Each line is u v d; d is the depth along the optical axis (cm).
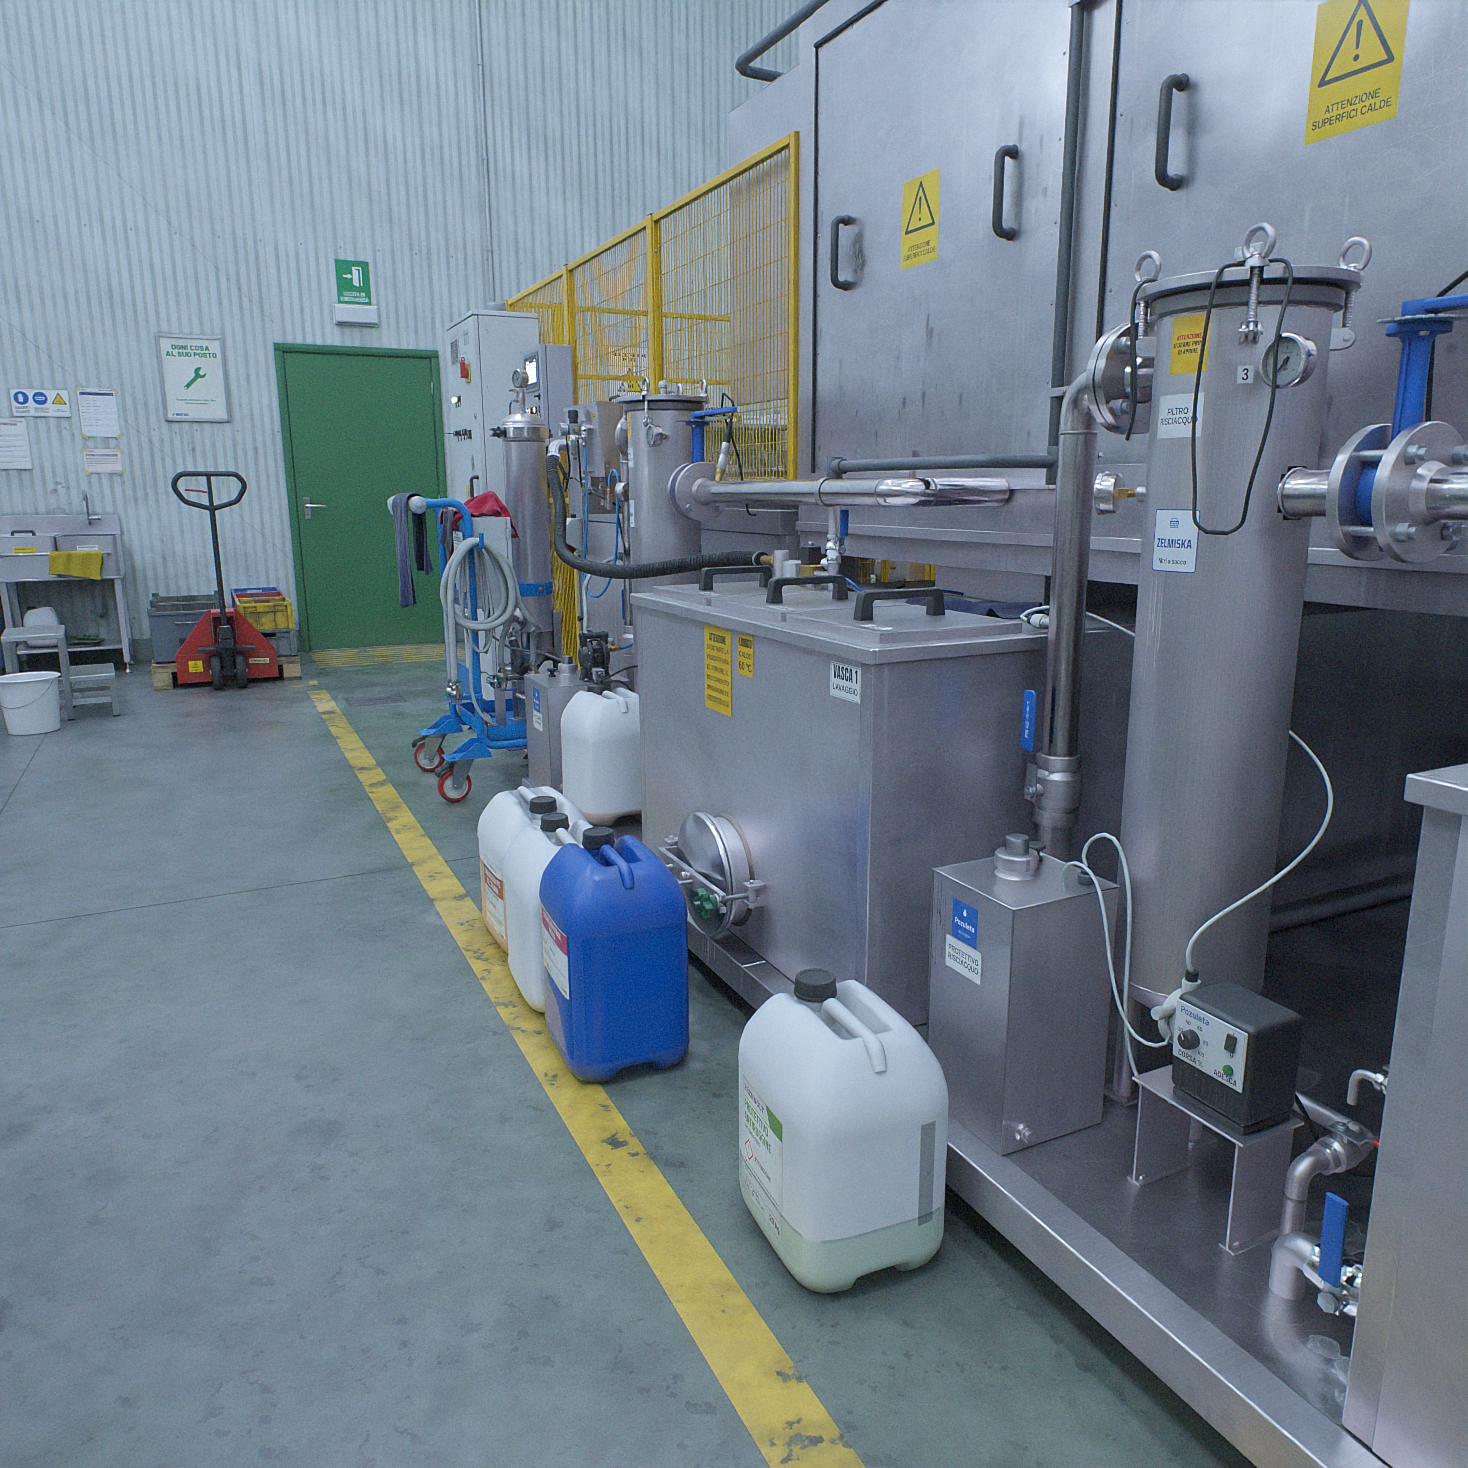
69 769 456.8
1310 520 149.3
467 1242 168.8
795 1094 152.2
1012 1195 154.0
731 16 833.6
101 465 708.7
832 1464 130.1
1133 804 162.5
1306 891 246.2
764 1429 134.9
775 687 215.0
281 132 717.9
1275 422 142.2
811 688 202.2
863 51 265.0
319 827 376.7
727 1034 232.7
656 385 395.3
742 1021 238.3
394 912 300.7
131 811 396.5
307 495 766.5
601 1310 154.7
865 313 275.5
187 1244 168.6
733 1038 231.0
